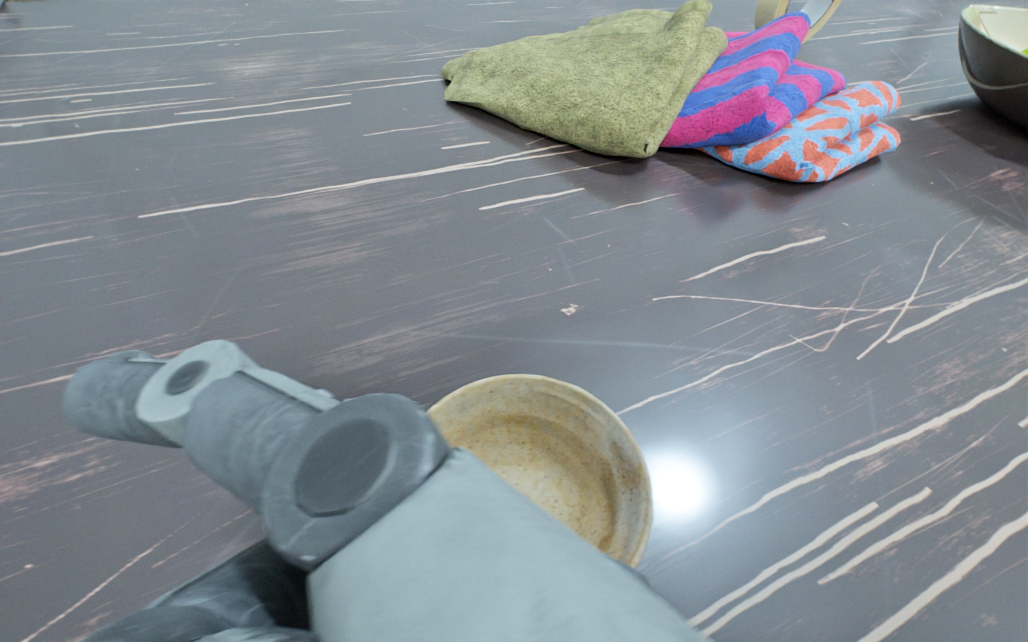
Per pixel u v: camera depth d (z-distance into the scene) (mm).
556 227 306
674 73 335
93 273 249
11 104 344
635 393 229
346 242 280
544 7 578
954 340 271
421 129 370
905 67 550
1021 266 322
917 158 409
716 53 364
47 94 356
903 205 358
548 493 182
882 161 400
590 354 242
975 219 354
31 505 175
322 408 68
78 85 369
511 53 394
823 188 364
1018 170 410
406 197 313
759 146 355
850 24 639
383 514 50
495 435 186
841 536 193
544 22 545
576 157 363
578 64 370
